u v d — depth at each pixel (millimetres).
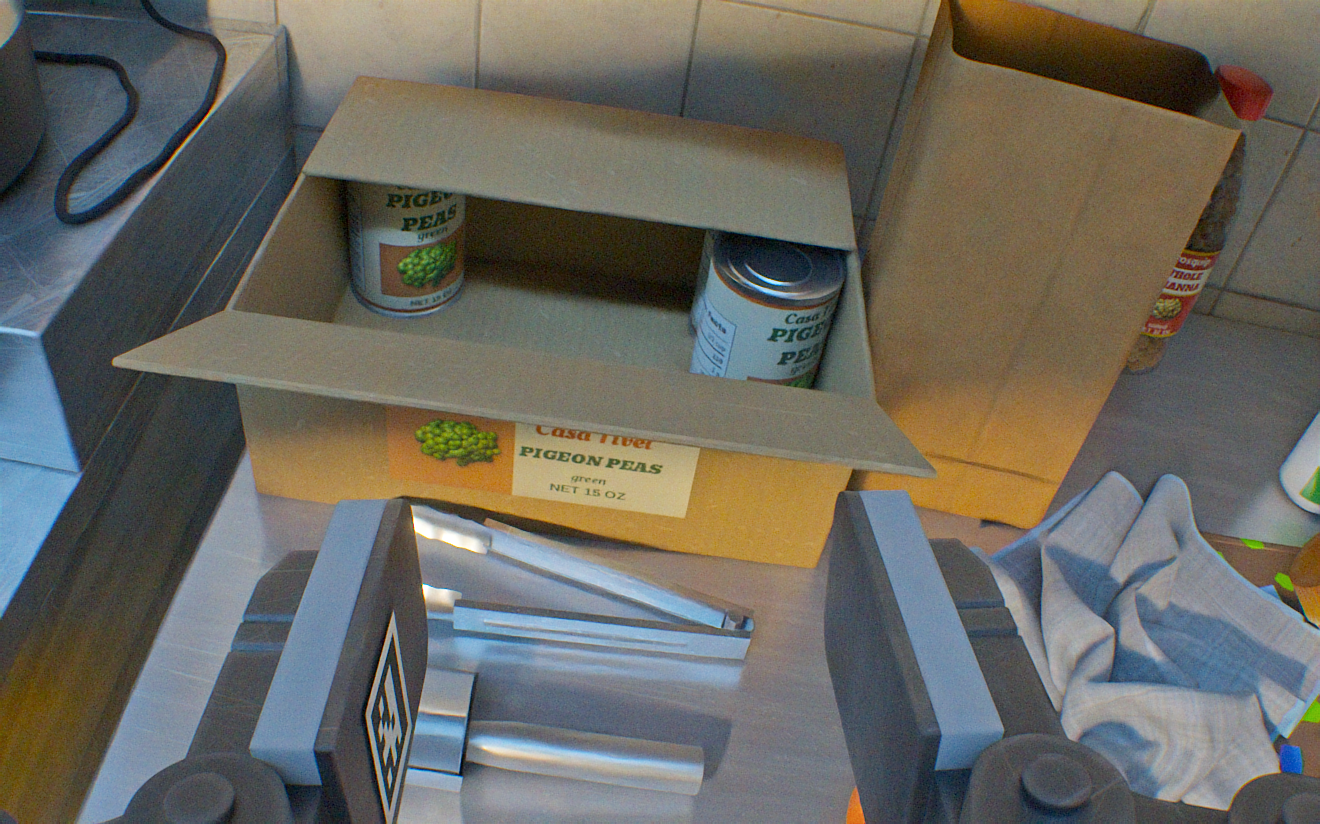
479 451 550
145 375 637
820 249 619
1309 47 700
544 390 430
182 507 726
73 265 544
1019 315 543
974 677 87
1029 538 637
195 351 409
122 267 584
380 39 769
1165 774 505
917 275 537
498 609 528
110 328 582
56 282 533
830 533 621
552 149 625
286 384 386
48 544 545
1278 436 744
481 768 491
